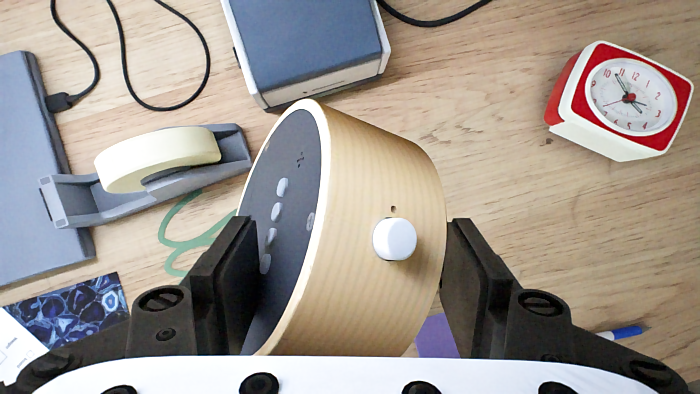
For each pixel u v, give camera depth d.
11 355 0.397
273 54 0.321
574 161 0.415
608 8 0.417
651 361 0.077
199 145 0.314
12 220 0.380
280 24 0.316
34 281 0.401
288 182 0.137
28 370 0.076
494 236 0.412
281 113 0.408
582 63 0.358
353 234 0.111
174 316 0.083
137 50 0.405
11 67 0.382
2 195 0.380
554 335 0.078
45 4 0.404
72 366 0.077
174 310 0.085
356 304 0.114
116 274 0.401
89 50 0.403
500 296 0.095
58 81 0.403
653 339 0.415
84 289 0.399
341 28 0.322
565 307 0.087
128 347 0.075
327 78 0.353
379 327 0.120
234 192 0.406
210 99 0.407
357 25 0.322
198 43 0.407
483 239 0.113
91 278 0.402
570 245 0.414
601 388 0.057
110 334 0.086
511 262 0.412
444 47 0.413
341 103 0.410
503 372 0.060
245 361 0.062
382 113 0.411
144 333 0.078
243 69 0.333
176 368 0.060
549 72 0.415
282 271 0.120
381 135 0.138
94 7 0.405
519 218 0.413
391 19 0.412
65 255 0.381
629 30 0.417
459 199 0.412
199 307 0.096
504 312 0.094
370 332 0.120
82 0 0.405
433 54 0.412
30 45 0.403
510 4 0.414
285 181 0.137
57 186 0.342
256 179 0.177
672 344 0.415
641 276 0.415
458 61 0.413
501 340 0.091
